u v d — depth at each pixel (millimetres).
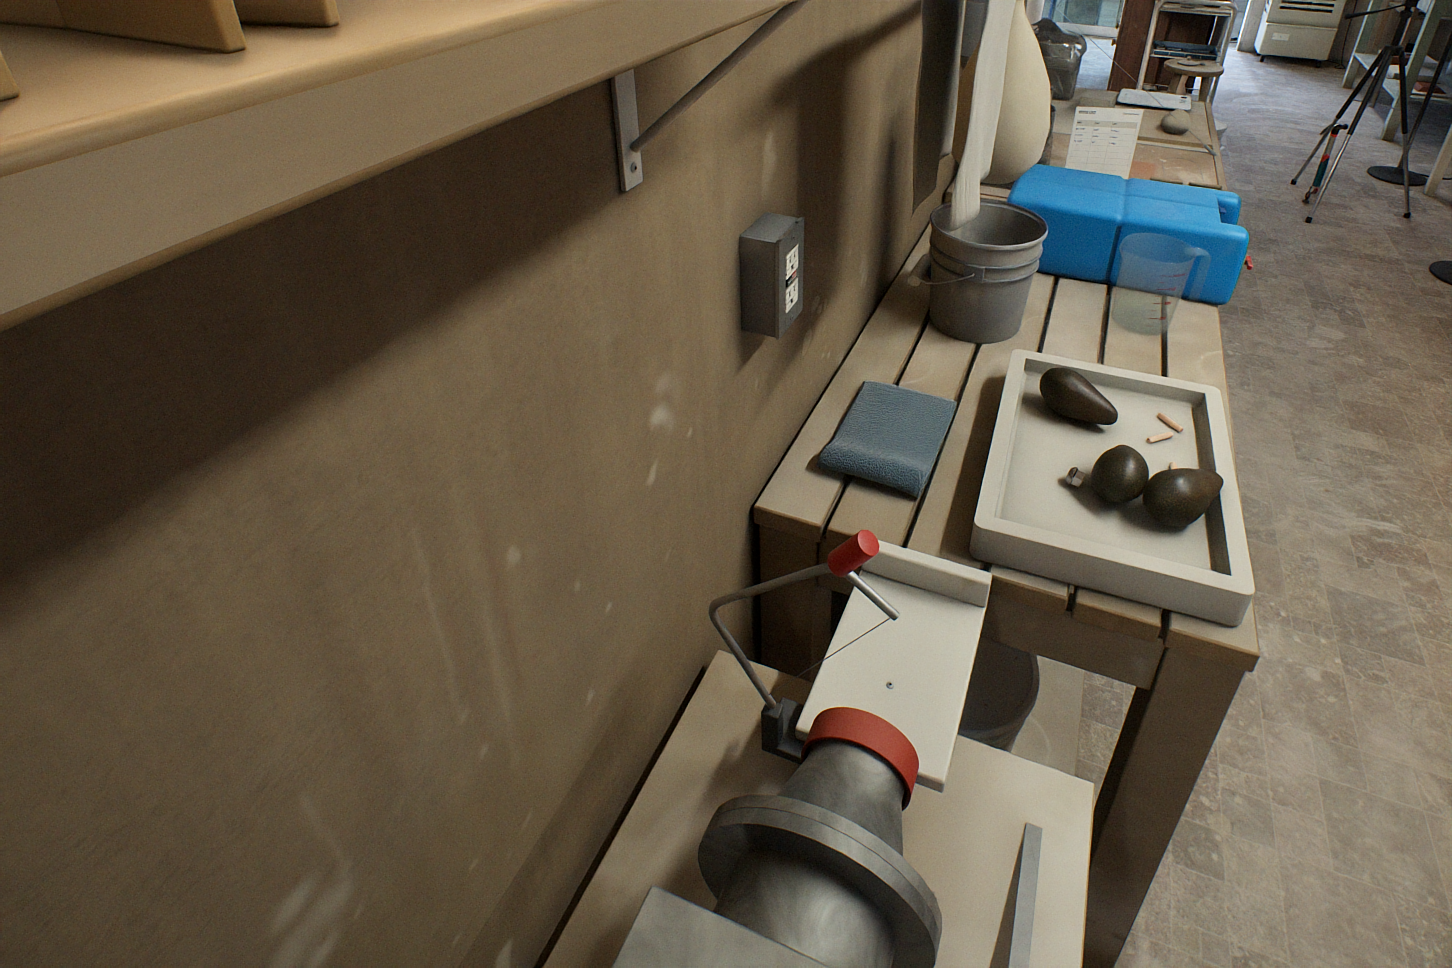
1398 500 2207
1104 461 993
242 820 397
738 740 880
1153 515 956
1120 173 1879
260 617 385
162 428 325
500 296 502
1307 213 3948
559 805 705
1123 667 947
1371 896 1367
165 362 321
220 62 120
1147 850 1071
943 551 969
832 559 642
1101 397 1118
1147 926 1320
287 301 366
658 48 207
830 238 1137
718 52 711
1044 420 1149
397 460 448
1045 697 1558
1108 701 1664
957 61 1040
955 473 1089
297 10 140
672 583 845
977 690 1304
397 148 136
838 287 1226
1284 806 1492
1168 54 4863
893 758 688
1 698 290
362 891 489
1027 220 1394
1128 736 1031
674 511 814
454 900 582
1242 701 1673
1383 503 2195
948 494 1054
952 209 883
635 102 591
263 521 376
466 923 603
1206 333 1423
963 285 1322
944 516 1020
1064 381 1126
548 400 572
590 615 691
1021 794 838
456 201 451
